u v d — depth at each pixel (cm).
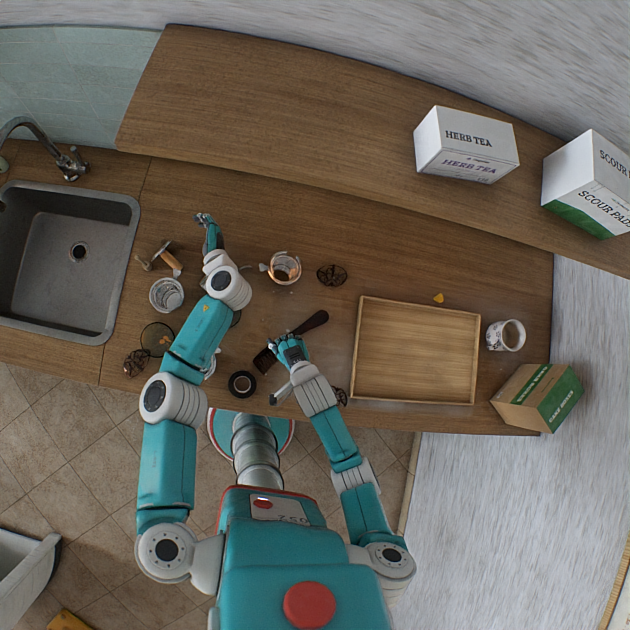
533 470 106.2
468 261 108.1
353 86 52.9
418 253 104.7
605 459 81.0
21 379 151.9
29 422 150.1
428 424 99.2
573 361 100.9
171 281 82.4
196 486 165.1
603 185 46.6
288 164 49.0
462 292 106.3
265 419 151.5
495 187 56.1
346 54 53.3
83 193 86.6
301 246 97.7
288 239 97.2
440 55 50.0
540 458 104.7
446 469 155.5
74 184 86.4
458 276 106.7
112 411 161.0
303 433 179.6
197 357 56.1
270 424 162.3
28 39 47.2
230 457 159.0
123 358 84.6
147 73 46.2
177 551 39.3
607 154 48.1
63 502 148.5
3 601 84.7
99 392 160.7
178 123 46.4
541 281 113.7
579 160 49.9
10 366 151.2
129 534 154.0
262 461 88.2
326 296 97.5
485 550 115.8
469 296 106.7
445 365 101.7
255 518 50.1
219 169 95.5
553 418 85.7
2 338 77.6
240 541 41.3
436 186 53.5
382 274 101.6
